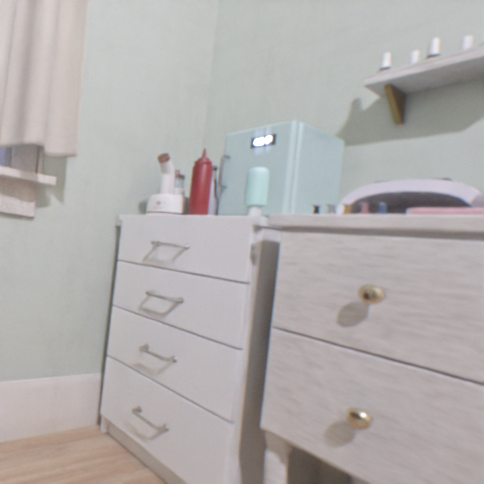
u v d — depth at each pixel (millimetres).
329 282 629
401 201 769
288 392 666
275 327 715
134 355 1066
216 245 870
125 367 1093
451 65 766
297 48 1153
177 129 1362
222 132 1358
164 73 1319
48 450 1046
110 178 1224
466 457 474
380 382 556
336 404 601
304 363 648
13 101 964
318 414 622
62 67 1013
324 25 1091
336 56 1054
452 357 495
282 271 698
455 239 517
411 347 531
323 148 922
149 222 1072
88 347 1211
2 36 850
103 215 1217
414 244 540
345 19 1045
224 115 1358
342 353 602
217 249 867
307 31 1132
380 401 554
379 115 951
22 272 1085
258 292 798
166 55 1320
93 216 1198
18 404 1081
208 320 867
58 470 961
